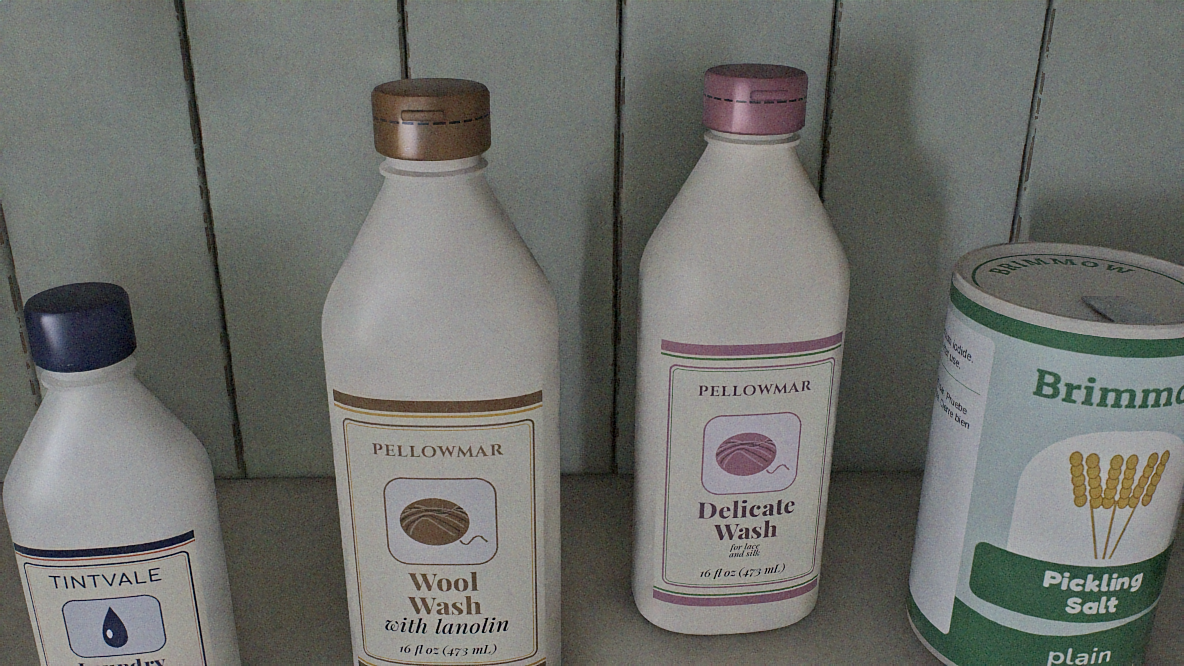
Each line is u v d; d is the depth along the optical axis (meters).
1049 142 0.454
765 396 0.353
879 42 0.436
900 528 0.460
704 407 0.354
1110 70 0.443
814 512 0.378
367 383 0.306
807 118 0.447
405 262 0.296
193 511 0.312
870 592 0.417
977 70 0.441
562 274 0.469
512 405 0.309
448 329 0.299
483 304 0.299
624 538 0.452
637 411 0.377
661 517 0.374
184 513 0.309
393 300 0.298
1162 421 0.320
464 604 0.332
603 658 0.380
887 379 0.494
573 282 0.471
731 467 0.362
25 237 0.455
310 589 0.418
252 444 0.496
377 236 0.298
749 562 0.378
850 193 0.460
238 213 0.454
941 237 0.468
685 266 0.340
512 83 0.437
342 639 0.390
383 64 0.433
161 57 0.429
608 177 0.454
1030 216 0.466
